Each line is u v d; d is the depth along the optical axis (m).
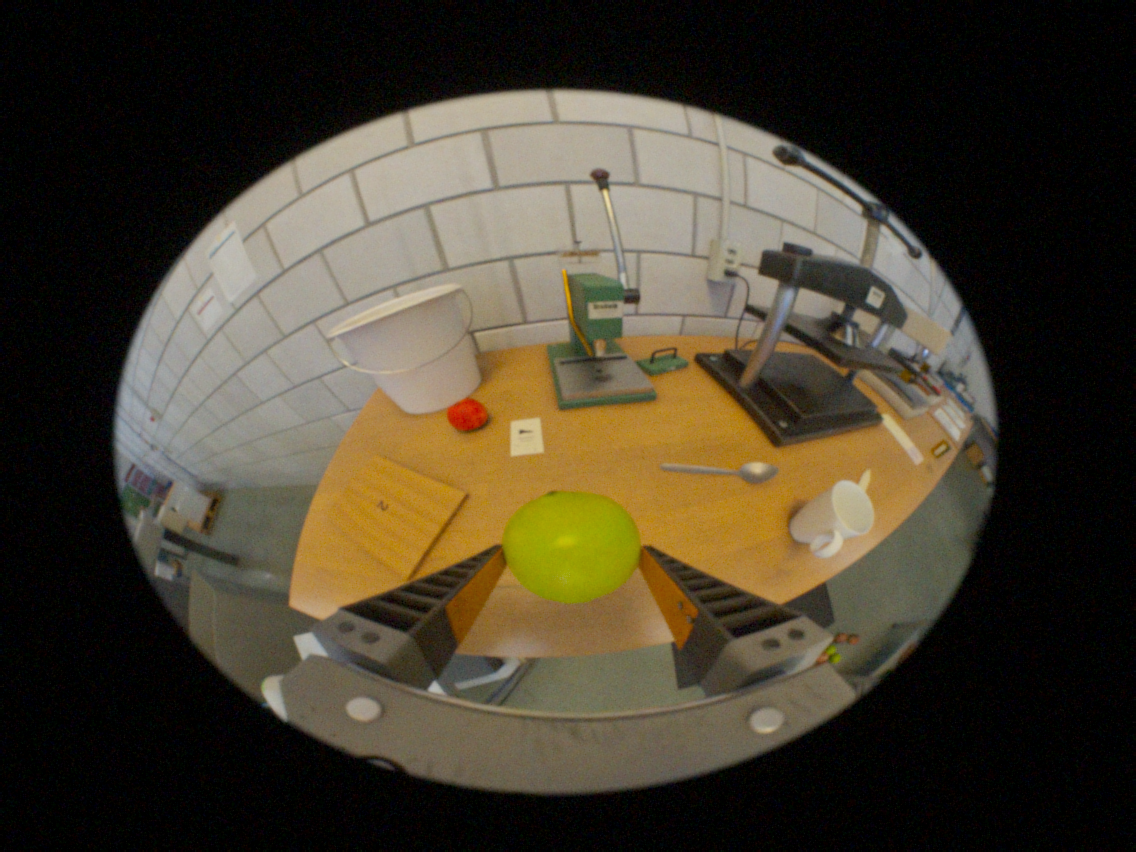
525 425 0.420
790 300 0.215
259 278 0.243
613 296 0.284
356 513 0.306
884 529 0.167
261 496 1.343
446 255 0.405
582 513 0.097
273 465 1.102
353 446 0.437
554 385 0.465
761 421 0.351
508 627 0.200
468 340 0.447
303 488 1.380
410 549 0.264
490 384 0.528
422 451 0.403
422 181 0.197
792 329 0.268
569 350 0.565
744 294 0.518
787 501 0.260
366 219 0.251
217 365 0.394
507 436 0.407
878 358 0.197
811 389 0.344
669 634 0.175
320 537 0.285
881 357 0.202
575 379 0.440
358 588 0.228
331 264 0.326
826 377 0.374
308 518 0.312
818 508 0.178
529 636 0.191
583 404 0.429
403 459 0.394
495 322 0.607
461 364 0.441
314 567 0.244
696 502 0.288
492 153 0.159
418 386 0.410
